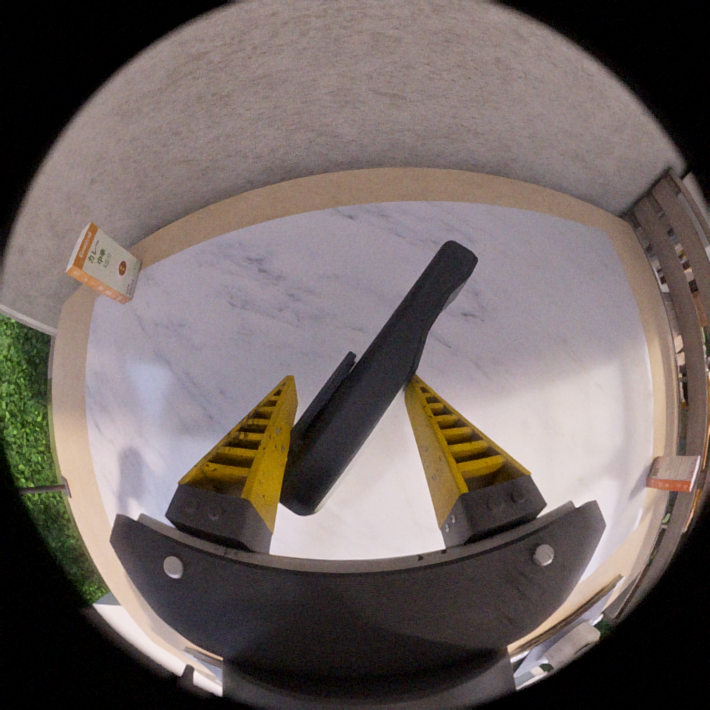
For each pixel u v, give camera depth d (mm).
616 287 284
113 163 146
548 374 252
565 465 226
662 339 264
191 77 93
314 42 107
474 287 275
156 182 255
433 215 298
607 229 321
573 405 243
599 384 247
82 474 205
